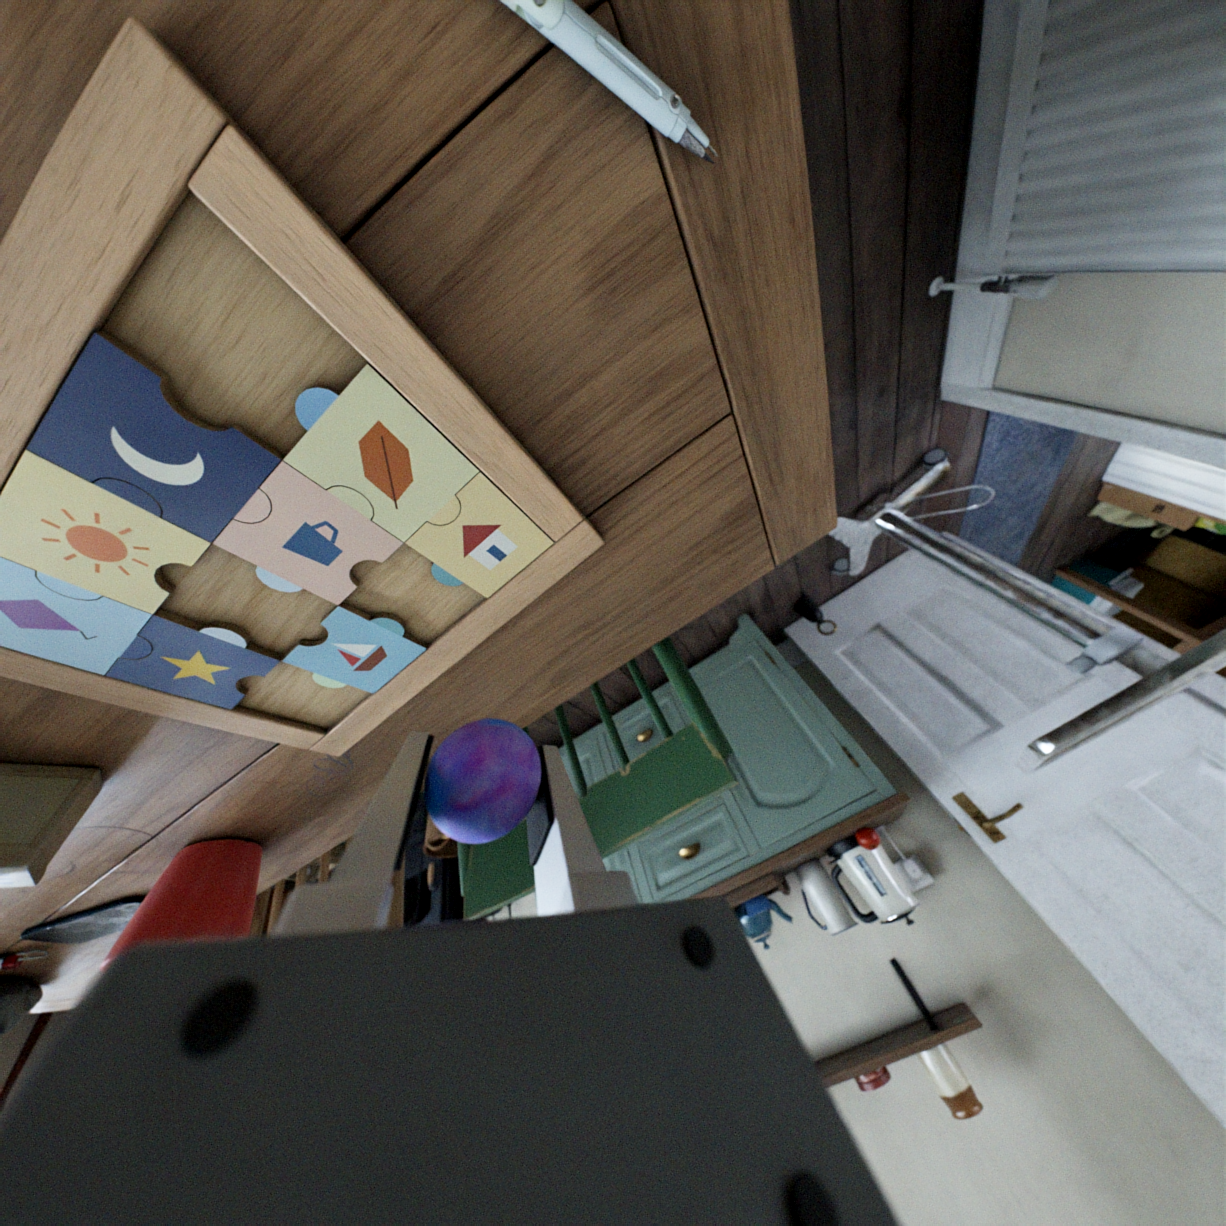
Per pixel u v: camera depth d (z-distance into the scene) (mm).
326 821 419
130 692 229
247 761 317
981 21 643
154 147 110
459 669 323
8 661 193
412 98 127
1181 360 696
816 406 260
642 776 418
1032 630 1315
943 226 866
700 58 140
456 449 199
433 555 234
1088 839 996
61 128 107
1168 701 1044
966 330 1011
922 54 654
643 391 219
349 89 121
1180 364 700
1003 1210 810
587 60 128
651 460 249
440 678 324
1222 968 778
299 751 330
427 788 100
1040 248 709
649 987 56
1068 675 1205
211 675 240
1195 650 637
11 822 228
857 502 1418
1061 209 651
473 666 326
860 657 1592
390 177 138
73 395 140
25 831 229
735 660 1557
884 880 1057
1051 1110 857
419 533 222
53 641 195
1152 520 1885
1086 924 917
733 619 1674
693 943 63
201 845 367
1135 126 520
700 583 346
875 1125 980
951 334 1053
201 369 152
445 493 212
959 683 1350
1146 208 561
